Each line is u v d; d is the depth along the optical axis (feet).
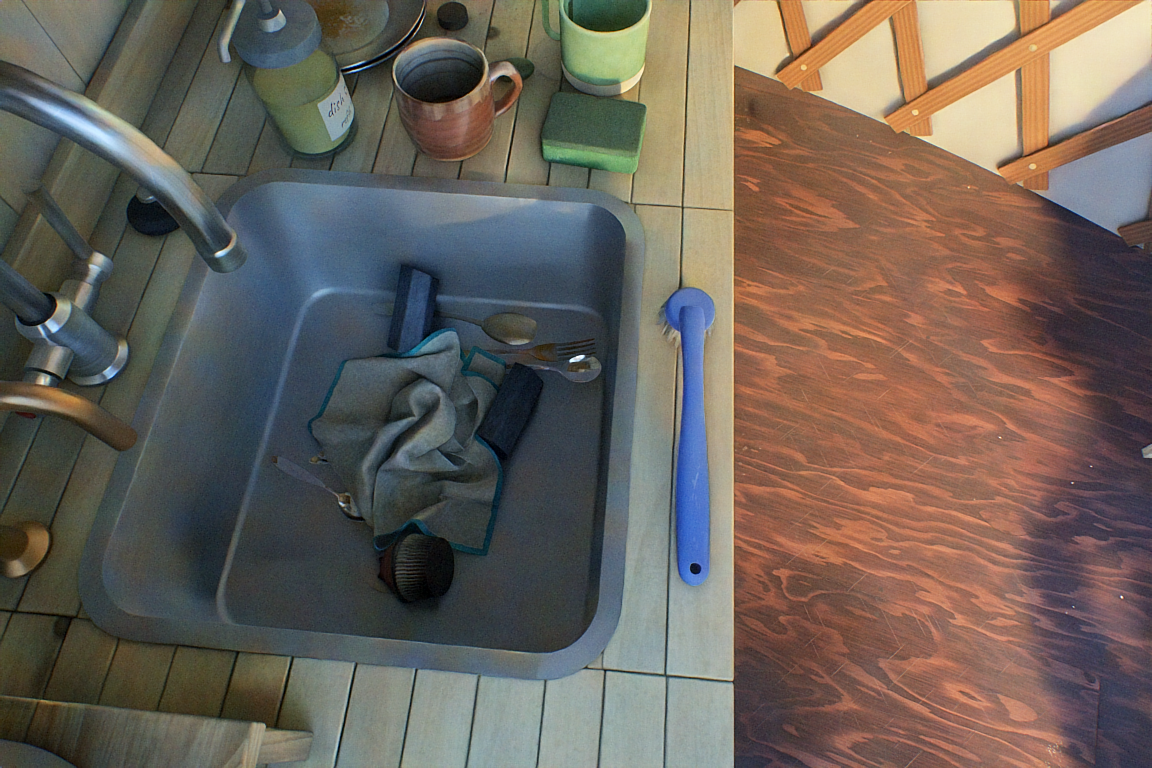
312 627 2.338
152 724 1.295
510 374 2.586
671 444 1.993
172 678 1.741
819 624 4.625
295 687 1.732
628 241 2.272
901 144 6.321
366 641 1.770
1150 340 5.492
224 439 2.370
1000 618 4.639
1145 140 5.300
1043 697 4.441
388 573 2.243
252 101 2.537
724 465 1.966
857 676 4.494
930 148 6.301
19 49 2.047
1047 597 4.693
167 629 1.782
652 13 2.722
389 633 2.330
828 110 6.492
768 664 4.525
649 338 2.133
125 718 1.299
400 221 2.496
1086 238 5.893
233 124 2.492
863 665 4.521
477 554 2.429
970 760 4.296
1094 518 4.913
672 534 1.888
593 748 1.675
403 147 2.447
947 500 4.968
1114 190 5.698
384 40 2.557
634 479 1.950
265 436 2.613
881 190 6.107
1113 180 5.648
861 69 6.183
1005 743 4.334
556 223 2.433
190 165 2.416
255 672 1.746
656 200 2.349
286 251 2.629
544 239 2.510
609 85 2.479
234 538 2.454
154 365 2.091
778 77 6.512
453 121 2.244
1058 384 5.338
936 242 5.880
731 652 1.764
